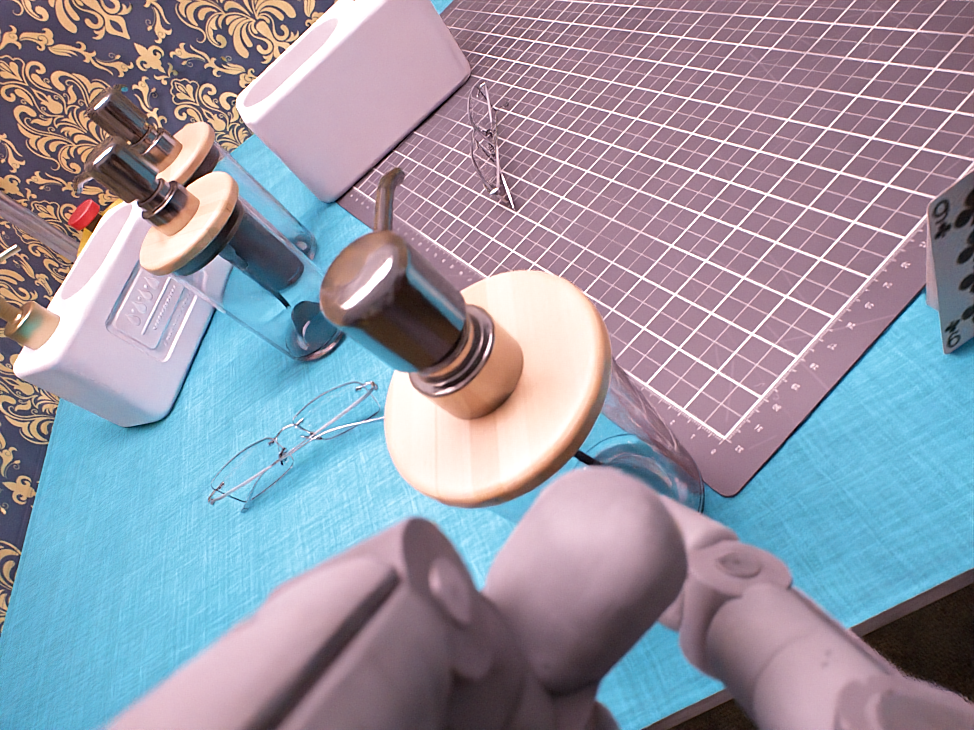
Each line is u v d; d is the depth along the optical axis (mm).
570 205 421
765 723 81
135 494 519
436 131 565
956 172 294
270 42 744
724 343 310
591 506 71
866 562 237
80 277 566
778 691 79
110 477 553
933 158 304
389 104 560
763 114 375
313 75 518
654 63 453
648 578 68
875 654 80
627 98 449
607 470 79
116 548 493
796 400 278
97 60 707
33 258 782
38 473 624
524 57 553
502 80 552
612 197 404
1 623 519
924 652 830
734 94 396
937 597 237
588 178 426
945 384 254
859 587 234
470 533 333
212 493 422
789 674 79
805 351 287
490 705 66
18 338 487
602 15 522
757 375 293
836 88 356
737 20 431
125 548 487
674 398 309
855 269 295
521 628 74
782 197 337
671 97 425
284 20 733
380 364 443
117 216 591
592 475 76
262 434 471
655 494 77
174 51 722
